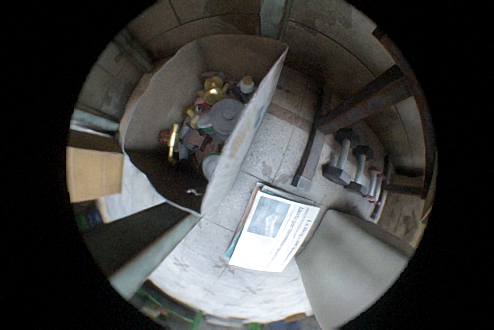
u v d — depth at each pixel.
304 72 0.306
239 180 0.305
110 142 0.241
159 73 0.121
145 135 0.174
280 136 0.310
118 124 0.279
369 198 0.250
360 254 0.088
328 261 0.154
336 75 0.227
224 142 0.270
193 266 0.289
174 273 0.282
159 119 0.202
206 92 0.195
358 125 0.314
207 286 0.282
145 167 0.149
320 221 0.300
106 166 0.177
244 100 0.274
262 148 0.308
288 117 0.312
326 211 0.299
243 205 0.302
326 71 0.240
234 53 0.184
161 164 0.228
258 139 0.309
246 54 0.181
